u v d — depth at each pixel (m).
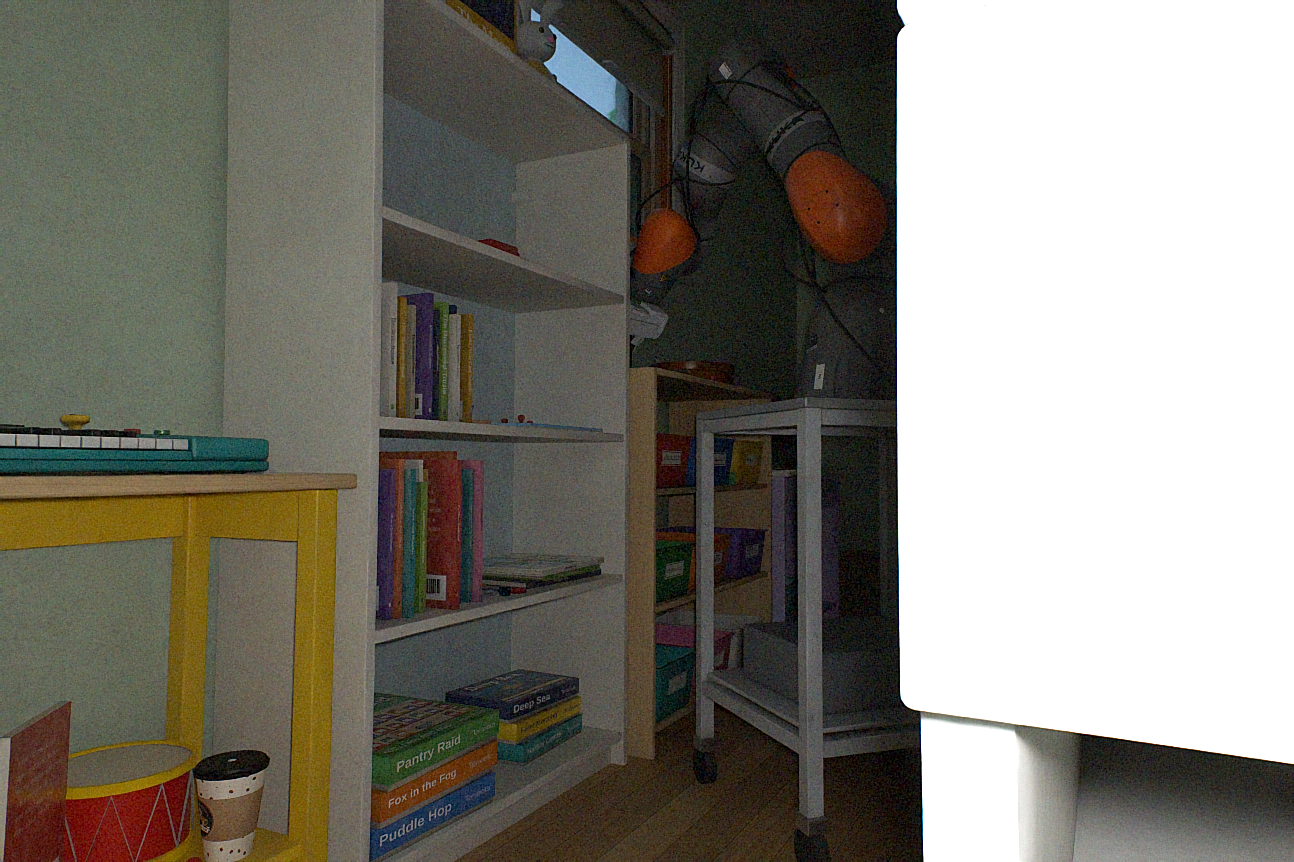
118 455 0.935
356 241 1.233
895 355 1.532
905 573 0.195
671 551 2.004
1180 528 0.171
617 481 1.875
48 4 1.157
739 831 1.519
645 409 1.916
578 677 1.900
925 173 0.196
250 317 1.325
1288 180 0.166
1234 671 0.166
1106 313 0.178
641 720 1.892
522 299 1.839
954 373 0.191
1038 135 0.185
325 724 1.133
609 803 1.639
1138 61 0.178
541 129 1.822
